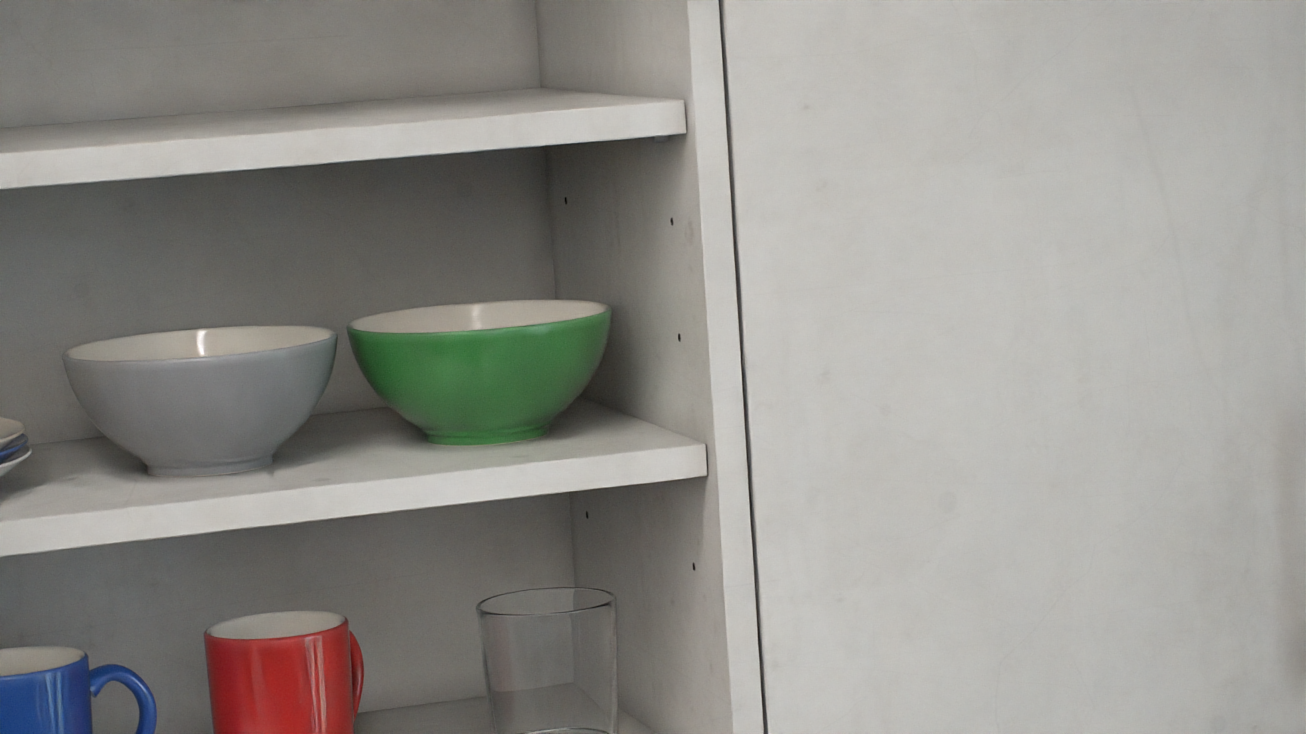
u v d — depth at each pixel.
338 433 2.072
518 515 2.210
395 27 2.156
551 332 1.949
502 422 1.973
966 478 1.972
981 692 1.987
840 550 1.954
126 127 2.001
